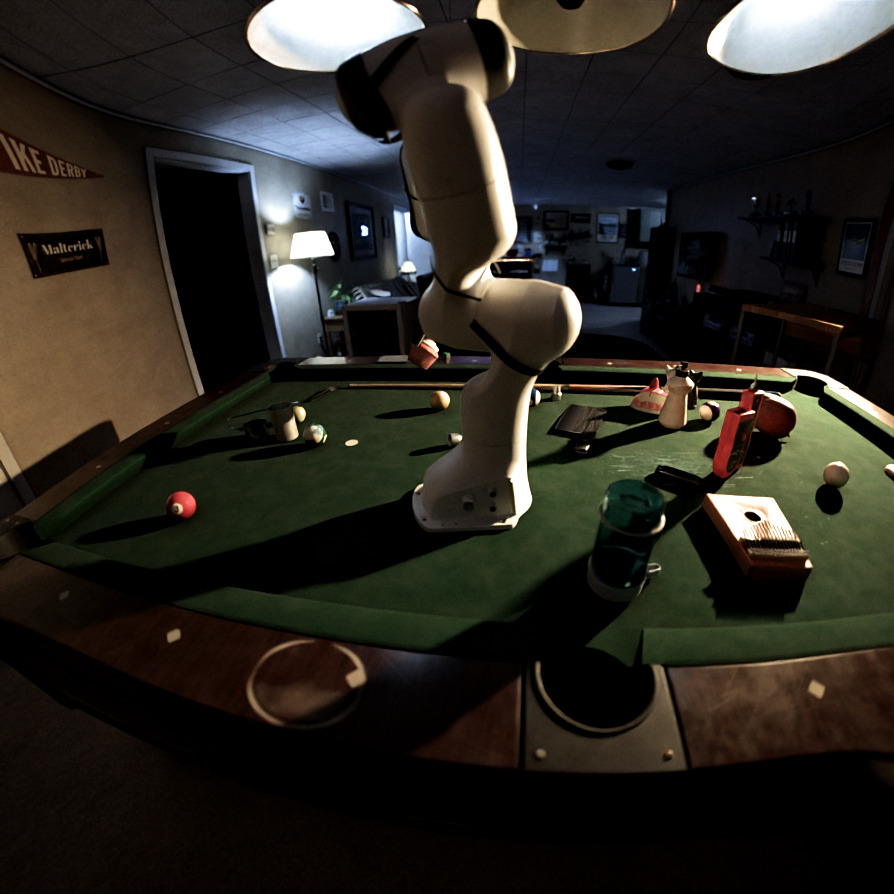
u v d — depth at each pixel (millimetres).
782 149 2325
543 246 8336
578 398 1150
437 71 339
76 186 1326
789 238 2406
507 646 397
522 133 2875
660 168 3834
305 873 641
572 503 689
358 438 951
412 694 351
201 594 458
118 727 576
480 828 445
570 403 1115
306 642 402
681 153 3083
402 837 735
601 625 459
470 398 580
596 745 296
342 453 884
